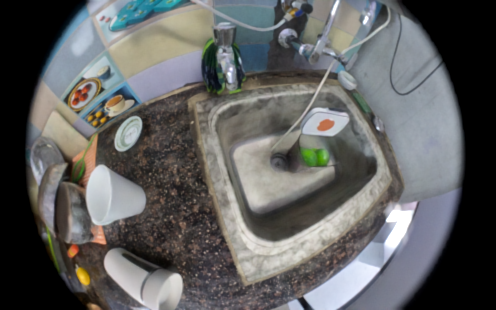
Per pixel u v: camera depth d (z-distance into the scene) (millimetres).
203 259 162
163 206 190
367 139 275
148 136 238
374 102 297
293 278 151
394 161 253
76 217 79
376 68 222
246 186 397
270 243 178
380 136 285
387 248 359
